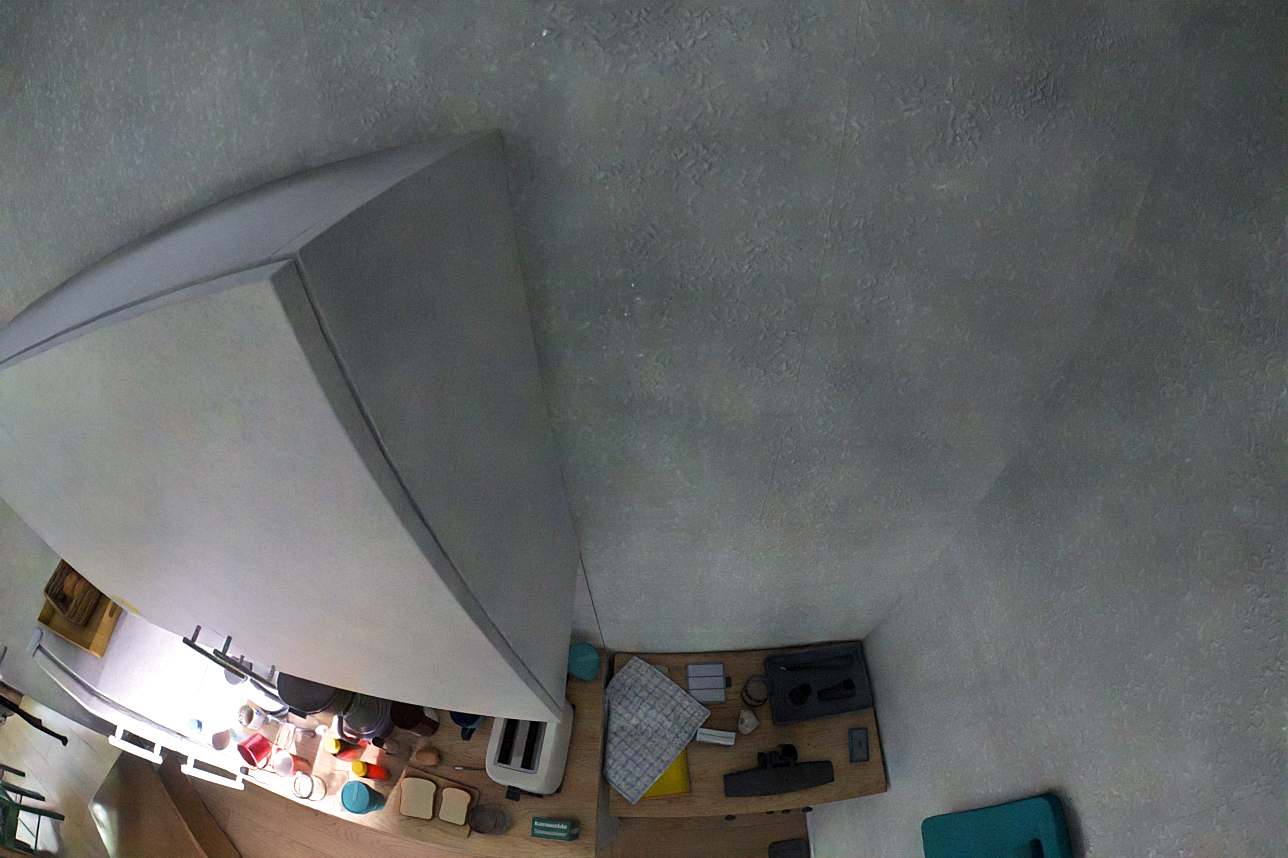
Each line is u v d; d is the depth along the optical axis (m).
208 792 1.266
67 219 0.304
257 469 0.213
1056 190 0.368
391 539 0.257
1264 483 0.210
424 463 0.273
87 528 0.317
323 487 0.222
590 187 0.415
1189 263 0.294
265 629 0.445
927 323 0.515
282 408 0.180
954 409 0.616
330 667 0.531
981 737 0.663
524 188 0.413
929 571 0.960
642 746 1.077
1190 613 0.293
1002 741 0.600
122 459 0.211
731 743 1.046
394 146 0.368
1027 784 0.501
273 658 0.566
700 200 0.425
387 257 0.217
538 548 0.561
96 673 0.517
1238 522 0.242
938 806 0.731
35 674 0.782
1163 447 0.365
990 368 0.559
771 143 0.380
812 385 0.591
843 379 0.583
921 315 0.508
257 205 0.259
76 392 0.162
